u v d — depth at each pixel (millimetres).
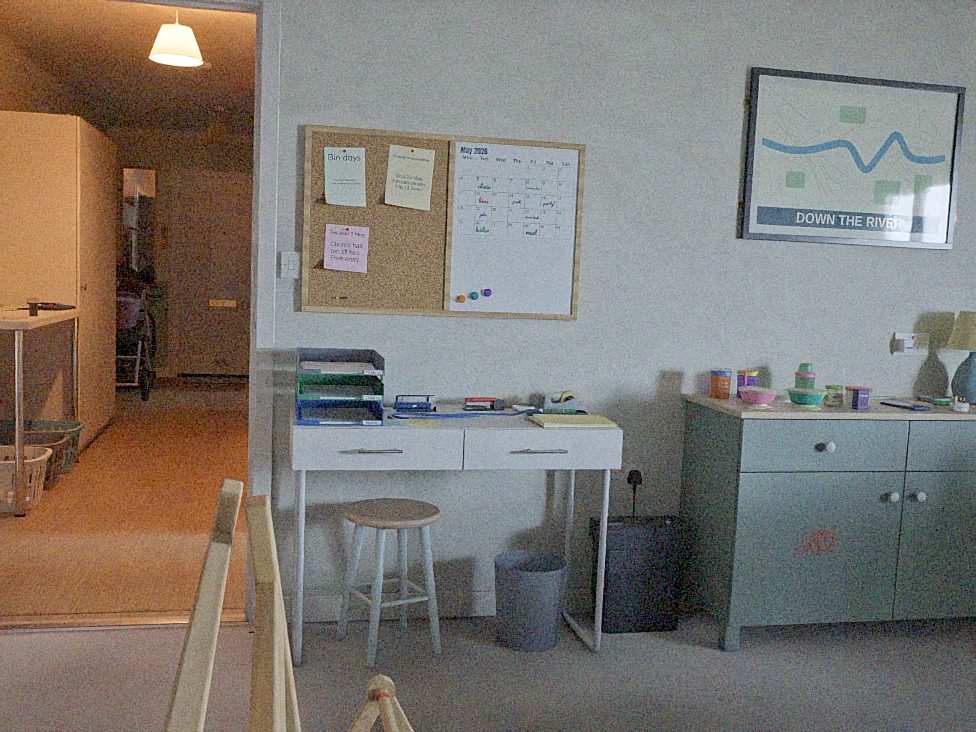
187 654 515
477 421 2973
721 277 3427
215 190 9737
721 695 2792
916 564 3212
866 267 3544
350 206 3113
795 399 3135
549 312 3292
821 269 3506
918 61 3500
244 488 5114
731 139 3379
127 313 7958
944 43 3514
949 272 3620
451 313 3214
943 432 3179
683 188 3361
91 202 5861
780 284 3478
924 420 3165
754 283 3456
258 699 532
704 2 3305
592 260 3319
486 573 3359
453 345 3248
